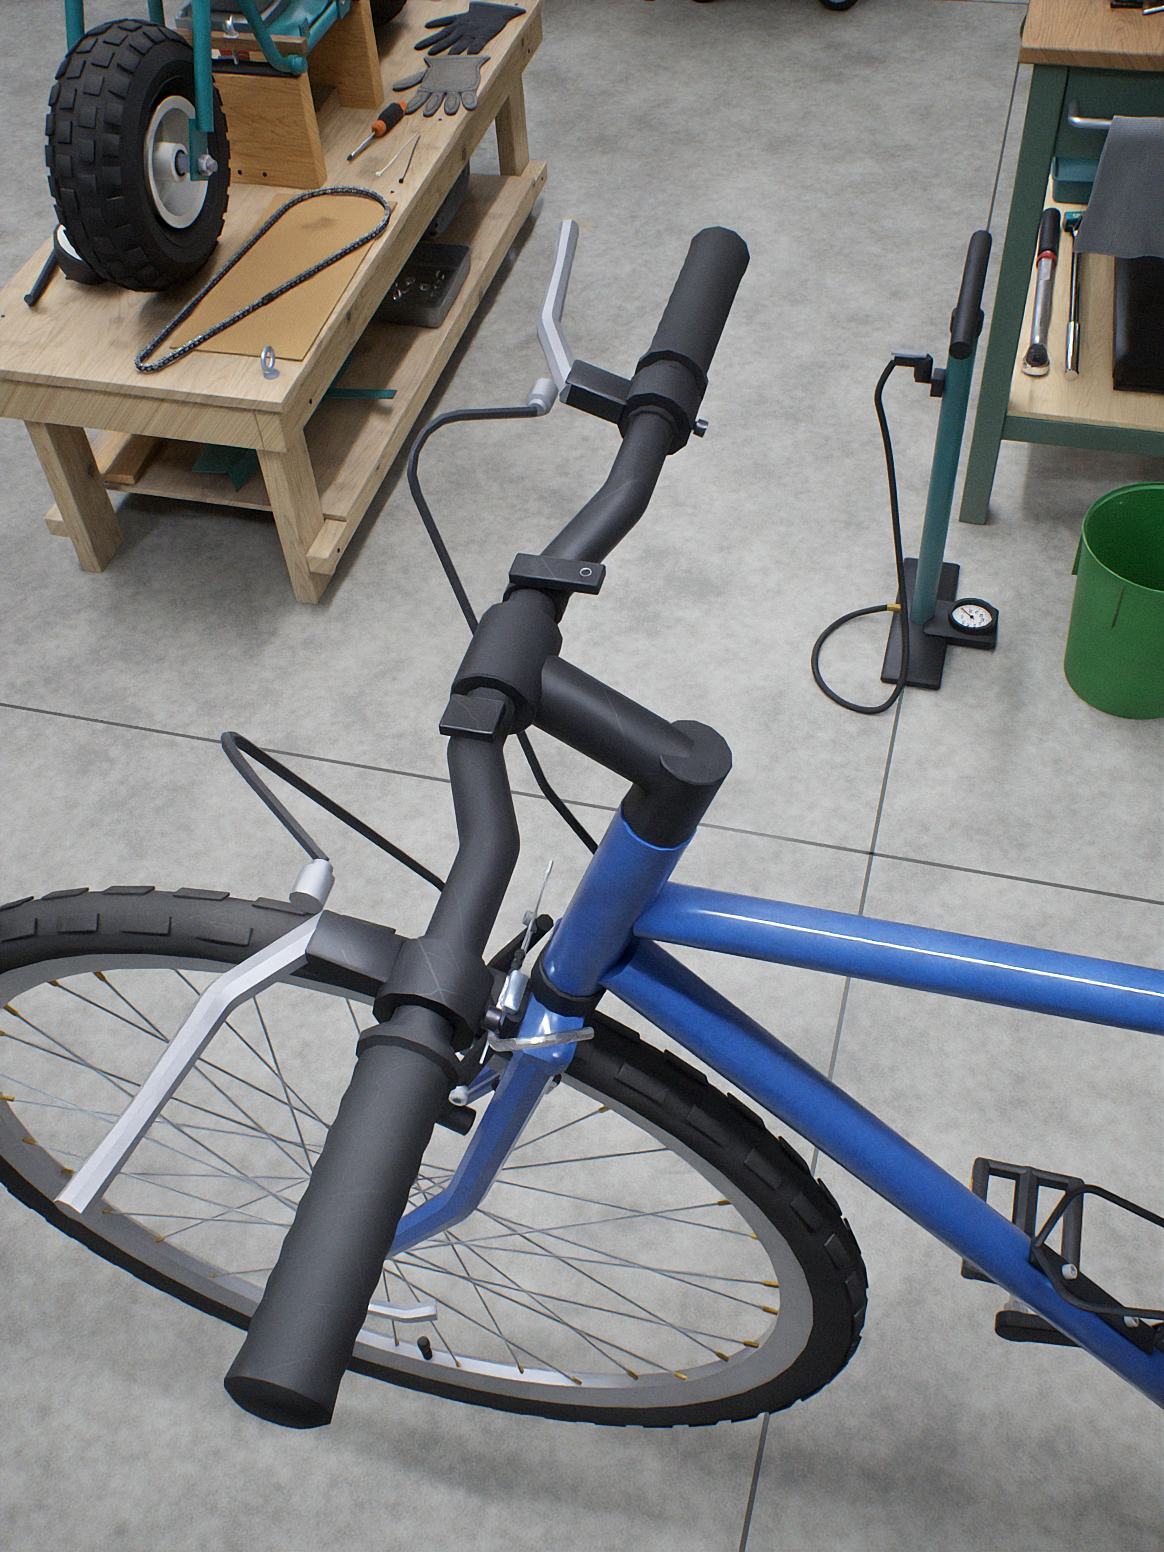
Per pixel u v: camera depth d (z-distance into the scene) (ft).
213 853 7.278
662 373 2.327
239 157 8.310
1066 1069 6.280
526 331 9.951
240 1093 6.430
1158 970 2.247
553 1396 4.213
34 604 8.504
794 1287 3.250
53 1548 5.312
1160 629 6.973
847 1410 5.457
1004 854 7.004
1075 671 7.537
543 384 2.298
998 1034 6.403
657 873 2.253
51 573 8.666
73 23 7.100
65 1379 5.691
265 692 7.954
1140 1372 3.090
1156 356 7.807
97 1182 1.473
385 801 7.426
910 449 8.938
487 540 8.632
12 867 7.294
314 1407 1.388
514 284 10.320
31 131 12.160
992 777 7.303
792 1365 3.579
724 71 12.137
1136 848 6.983
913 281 10.065
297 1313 1.419
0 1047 6.646
